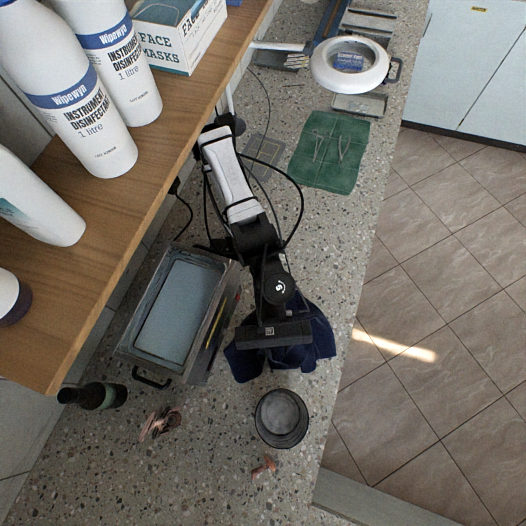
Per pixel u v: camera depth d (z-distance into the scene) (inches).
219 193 28.32
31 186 14.15
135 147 19.86
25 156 19.99
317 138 43.67
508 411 60.66
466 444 58.77
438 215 78.42
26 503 28.18
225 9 25.33
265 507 27.39
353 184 40.38
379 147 42.82
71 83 14.22
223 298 27.50
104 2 15.06
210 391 31.32
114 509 27.75
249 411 30.46
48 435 30.06
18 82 13.78
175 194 36.22
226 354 32.31
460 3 60.53
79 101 14.94
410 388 62.96
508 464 57.27
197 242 38.07
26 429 27.06
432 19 64.22
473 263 73.01
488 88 72.03
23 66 12.95
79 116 15.45
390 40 51.63
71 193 19.35
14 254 17.80
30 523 27.59
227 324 32.17
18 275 17.27
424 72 73.63
